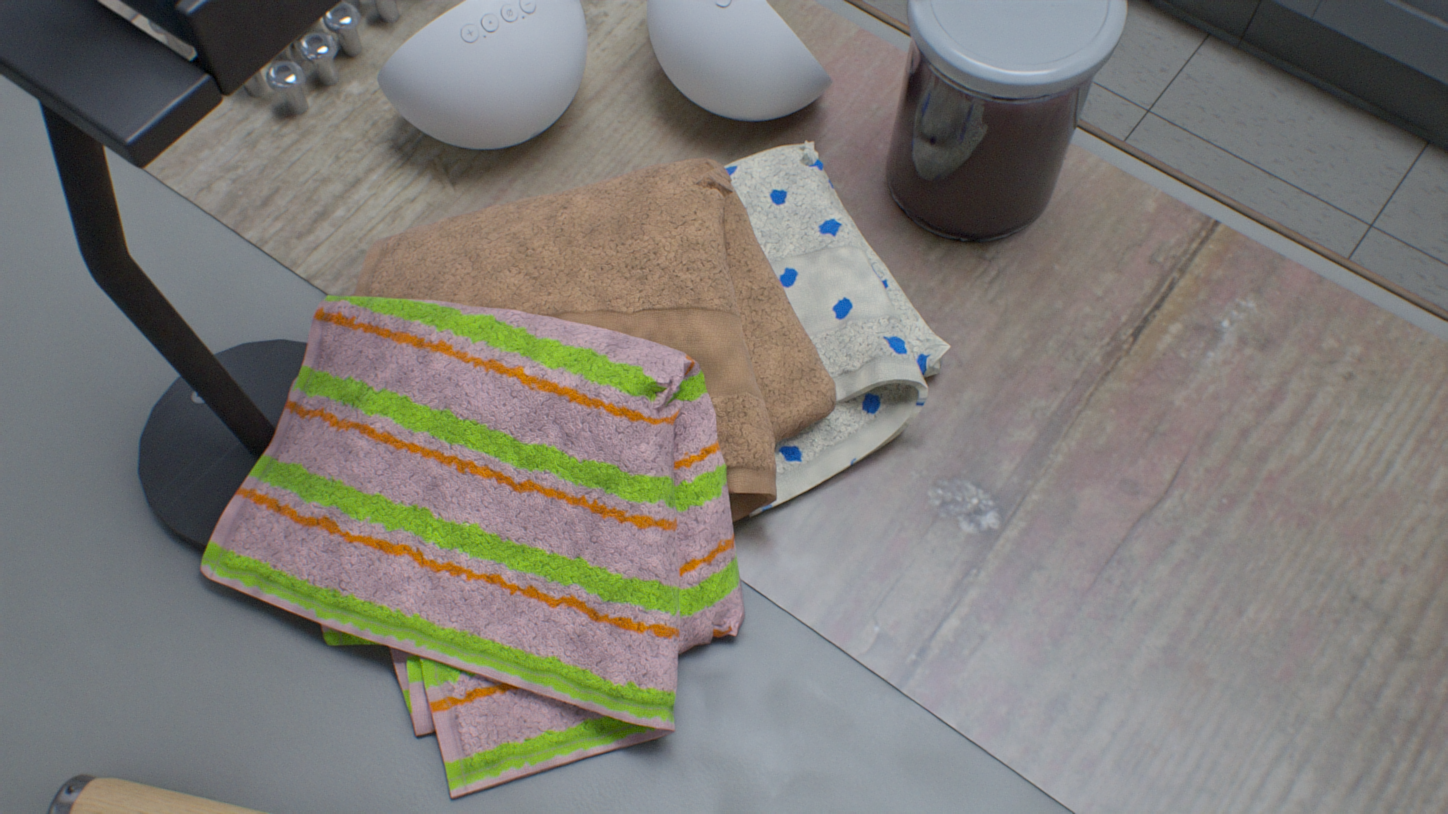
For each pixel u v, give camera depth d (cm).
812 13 72.2
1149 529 59.4
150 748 55.1
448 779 54.2
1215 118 185.5
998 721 55.7
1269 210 179.0
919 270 65.2
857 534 59.2
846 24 71.9
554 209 59.9
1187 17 192.3
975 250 65.7
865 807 54.2
